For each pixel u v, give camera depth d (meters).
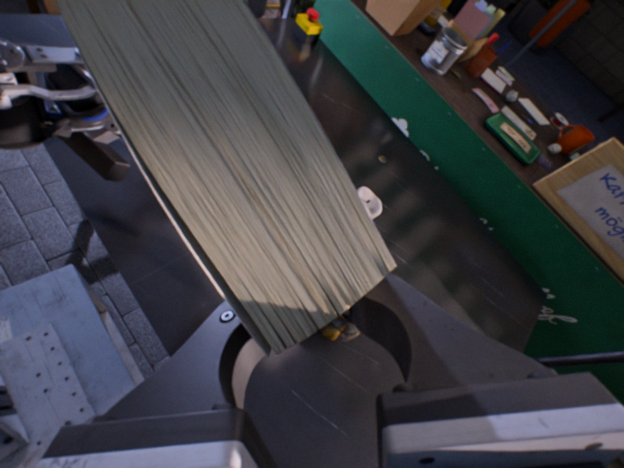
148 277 0.451
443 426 0.051
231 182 0.068
